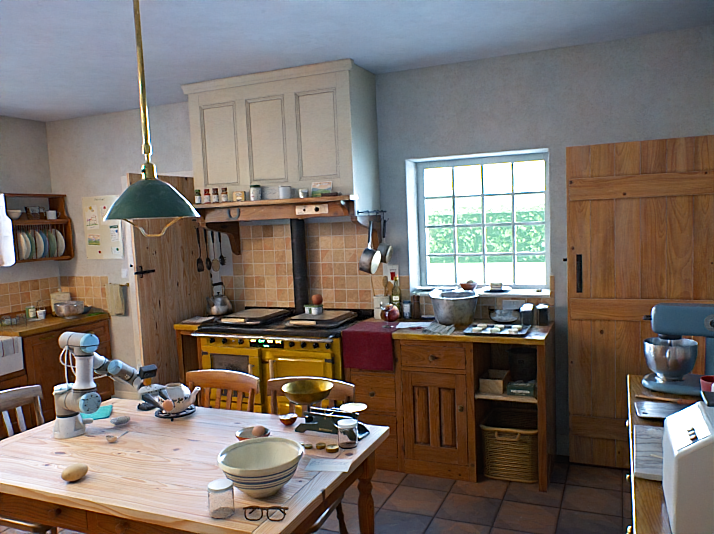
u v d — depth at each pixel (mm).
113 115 5184
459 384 3598
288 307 4654
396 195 4247
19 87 4153
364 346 3785
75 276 5558
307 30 3170
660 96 3537
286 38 3292
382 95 4211
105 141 5250
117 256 5324
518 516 3205
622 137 3640
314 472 2056
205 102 4244
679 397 2370
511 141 3898
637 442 1886
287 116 4000
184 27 3035
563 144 3776
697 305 2422
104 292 5435
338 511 2627
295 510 1794
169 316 4485
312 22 3045
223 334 4091
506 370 3811
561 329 3898
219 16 2897
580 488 3493
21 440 2499
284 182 4060
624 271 3590
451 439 3656
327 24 3087
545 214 4092
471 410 3585
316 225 4516
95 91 4375
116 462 2221
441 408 3669
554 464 3837
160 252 4399
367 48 3556
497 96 3904
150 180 2220
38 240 5176
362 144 3998
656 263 3517
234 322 4241
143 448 2348
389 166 4246
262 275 4751
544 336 3423
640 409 2197
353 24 3107
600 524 3089
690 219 3425
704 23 3359
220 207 4254
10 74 3797
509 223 4206
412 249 4323
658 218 3489
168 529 1876
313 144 3958
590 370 3725
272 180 4104
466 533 3058
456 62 3984
